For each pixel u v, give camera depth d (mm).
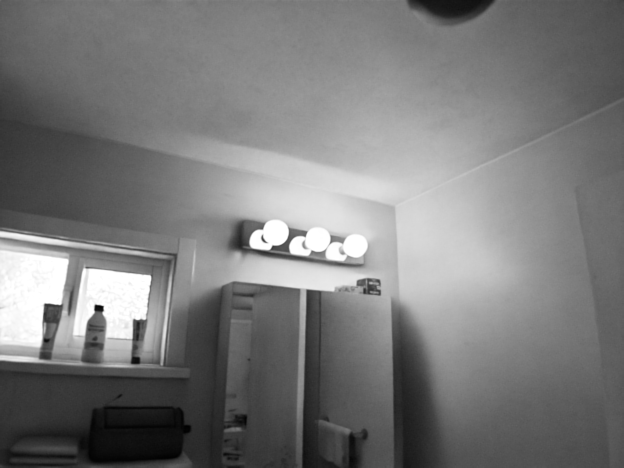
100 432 867
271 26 749
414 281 1510
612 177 760
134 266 1204
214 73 889
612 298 724
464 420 1185
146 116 1063
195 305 1185
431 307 1406
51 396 941
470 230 1300
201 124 1103
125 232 1128
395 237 1646
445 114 1022
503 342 1115
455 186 1392
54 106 1007
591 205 793
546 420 950
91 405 981
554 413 935
